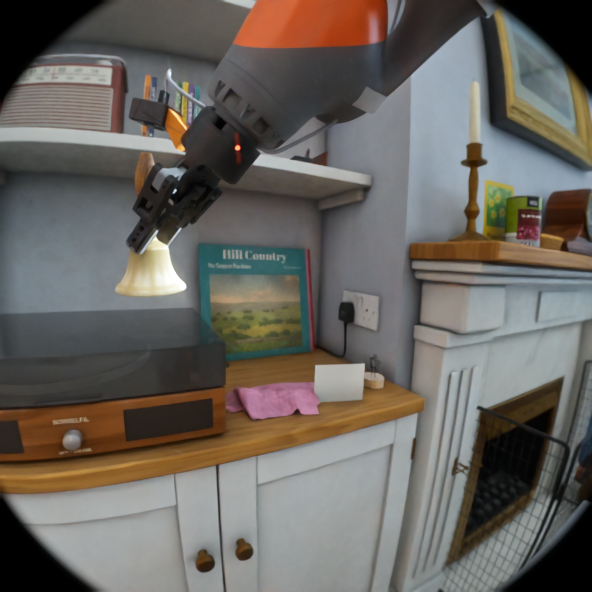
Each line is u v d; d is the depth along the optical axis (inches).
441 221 28.06
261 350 33.72
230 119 11.35
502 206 26.54
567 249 28.55
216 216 32.74
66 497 14.11
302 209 37.11
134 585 16.42
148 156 12.95
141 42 25.98
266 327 34.18
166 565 17.29
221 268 32.45
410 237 26.53
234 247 33.25
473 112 22.73
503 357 34.44
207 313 31.46
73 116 19.55
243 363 31.61
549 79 34.82
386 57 12.31
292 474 20.24
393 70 12.12
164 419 16.34
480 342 26.97
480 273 22.68
